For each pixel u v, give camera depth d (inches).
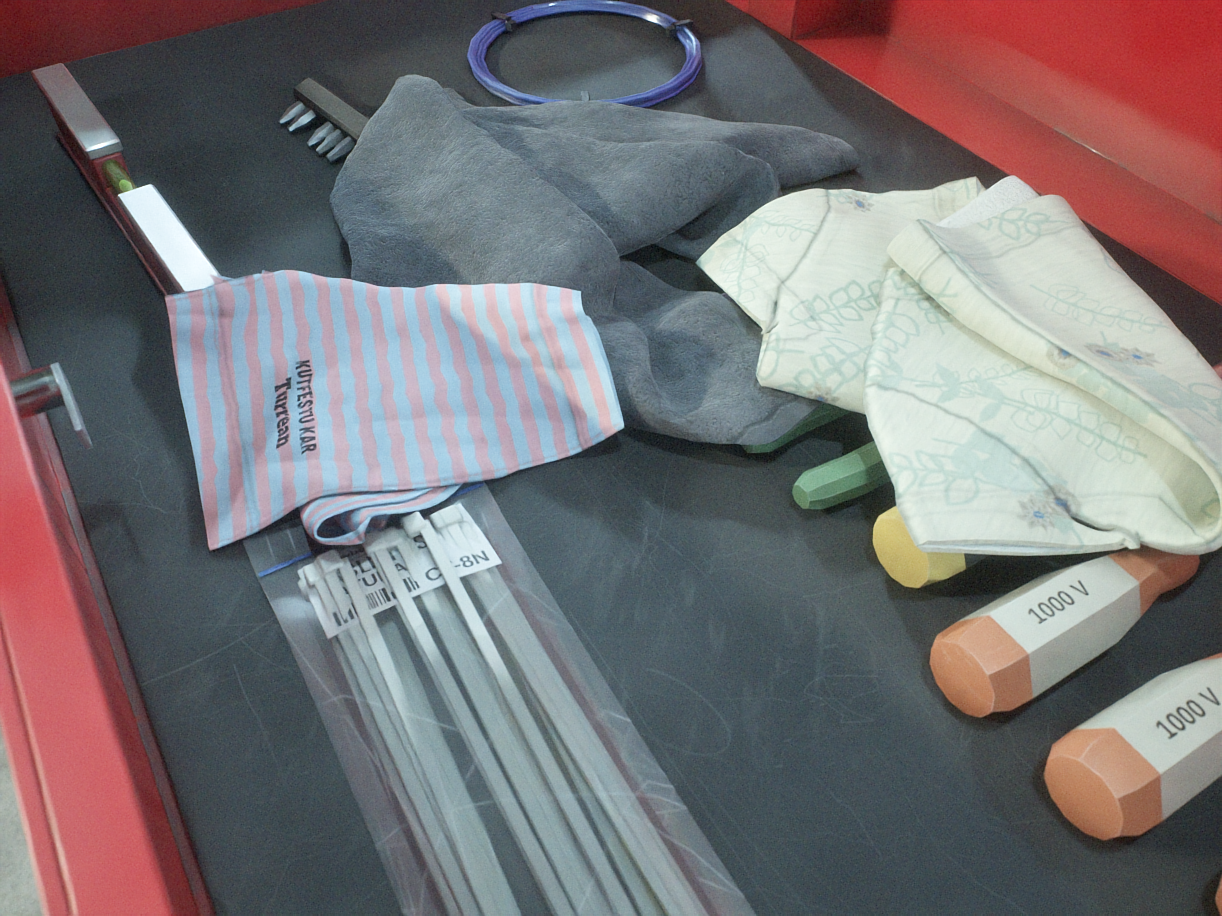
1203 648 12.65
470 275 16.62
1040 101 21.45
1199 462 12.31
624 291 17.22
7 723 7.32
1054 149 20.87
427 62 23.32
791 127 19.99
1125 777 10.39
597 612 13.02
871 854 10.90
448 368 15.32
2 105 21.97
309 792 11.38
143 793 10.53
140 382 15.97
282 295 15.60
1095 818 10.58
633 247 17.43
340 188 18.32
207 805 11.28
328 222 18.96
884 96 22.40
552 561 13.58
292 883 10.70
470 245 16.69
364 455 14.36
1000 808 11.25
